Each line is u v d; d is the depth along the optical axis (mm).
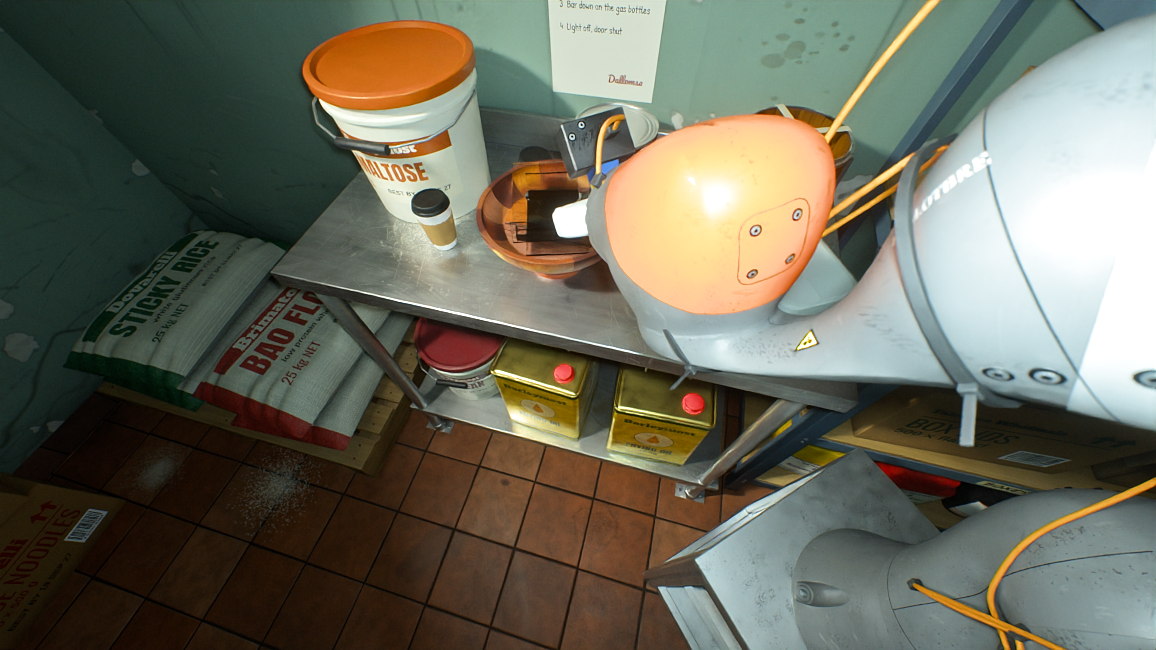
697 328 261
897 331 165
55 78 1232
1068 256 114
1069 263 114
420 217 687
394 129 632
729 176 196
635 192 237
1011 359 136
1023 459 797
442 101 633
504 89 881
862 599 512
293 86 1023
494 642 1135
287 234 1612
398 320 1477
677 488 1348
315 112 674
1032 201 118
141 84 1157
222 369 1205
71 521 1227
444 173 723
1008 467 835
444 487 1368
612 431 1076
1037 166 118
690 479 1176
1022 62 627
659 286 244
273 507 1346
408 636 1146
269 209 1501
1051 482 818
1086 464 763
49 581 1199
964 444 143
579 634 1142
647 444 1093
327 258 762
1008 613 347
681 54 738
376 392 1430
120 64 1117
